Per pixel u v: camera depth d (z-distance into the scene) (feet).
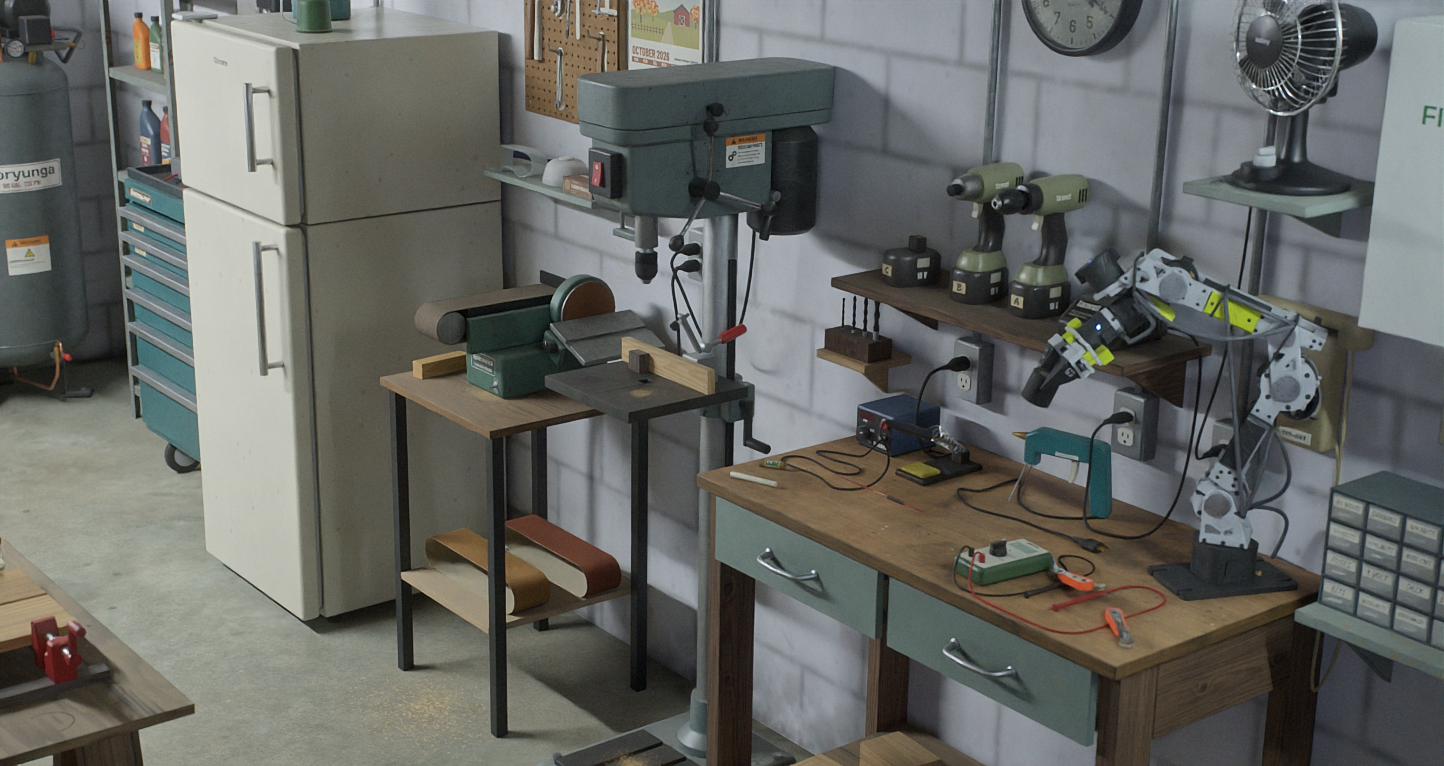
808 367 14.054
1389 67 9.420
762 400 14.550
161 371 19.571
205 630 16.755
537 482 16.414
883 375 13.348
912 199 12.897
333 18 16.750
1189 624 10.142
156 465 20.688
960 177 11.681
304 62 15.381
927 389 13.093
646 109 12.220
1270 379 10.194
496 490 14.378
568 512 17.015
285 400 16.138
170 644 16.482
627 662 16.258
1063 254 11.656
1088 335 10.418
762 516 11.720
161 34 20.269
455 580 15.609
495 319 14.837
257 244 15.631
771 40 13.766
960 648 10.553
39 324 21.972
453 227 16.583
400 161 16.116
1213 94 10.849
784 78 12.854
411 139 16.131
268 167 15.636
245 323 16.509
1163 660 9.868
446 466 17.129
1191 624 10.143
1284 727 10.784
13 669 10.492
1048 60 11.757
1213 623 10.161
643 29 14.908
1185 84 10.988
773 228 13.340
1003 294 12.020
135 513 19.353
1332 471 10.651
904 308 11.992
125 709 10.060
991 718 13.147
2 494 19.809
